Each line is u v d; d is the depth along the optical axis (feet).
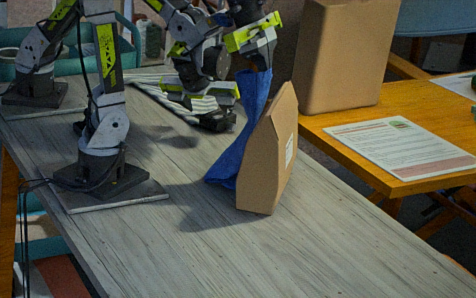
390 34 6.338
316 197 5.458
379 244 4.968
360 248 4.924
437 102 6.738
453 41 16.040
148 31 12.781
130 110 6.647
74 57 8.188
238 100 13.343
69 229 5.026
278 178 5.081
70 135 6.204
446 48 15.559
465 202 9.113
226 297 4.457
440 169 5.683
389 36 6.343
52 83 6.640
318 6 6.052
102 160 5.291
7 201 7.289
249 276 4.637
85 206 5.205
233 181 5.490
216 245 4.912
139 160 5.871
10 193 7.258
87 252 4.808
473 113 6.404
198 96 5.905
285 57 15.153
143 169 5.562
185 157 5.931
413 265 4.779
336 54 6.241
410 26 8.990
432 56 15.173
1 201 7.270
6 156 7.054
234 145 5.518
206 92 5.890
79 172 5.446
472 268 9.244
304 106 6.423
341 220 5.205
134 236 4.976
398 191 5.497
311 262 4.779
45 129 6.284
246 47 4.989
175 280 4.583
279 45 15.726
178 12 5.522
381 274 4.690
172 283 4.557
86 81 5.242
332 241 4.985
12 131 6.242
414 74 8.321
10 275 7.719
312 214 5.262
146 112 6.620
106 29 4.875
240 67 14.661
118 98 5.142
